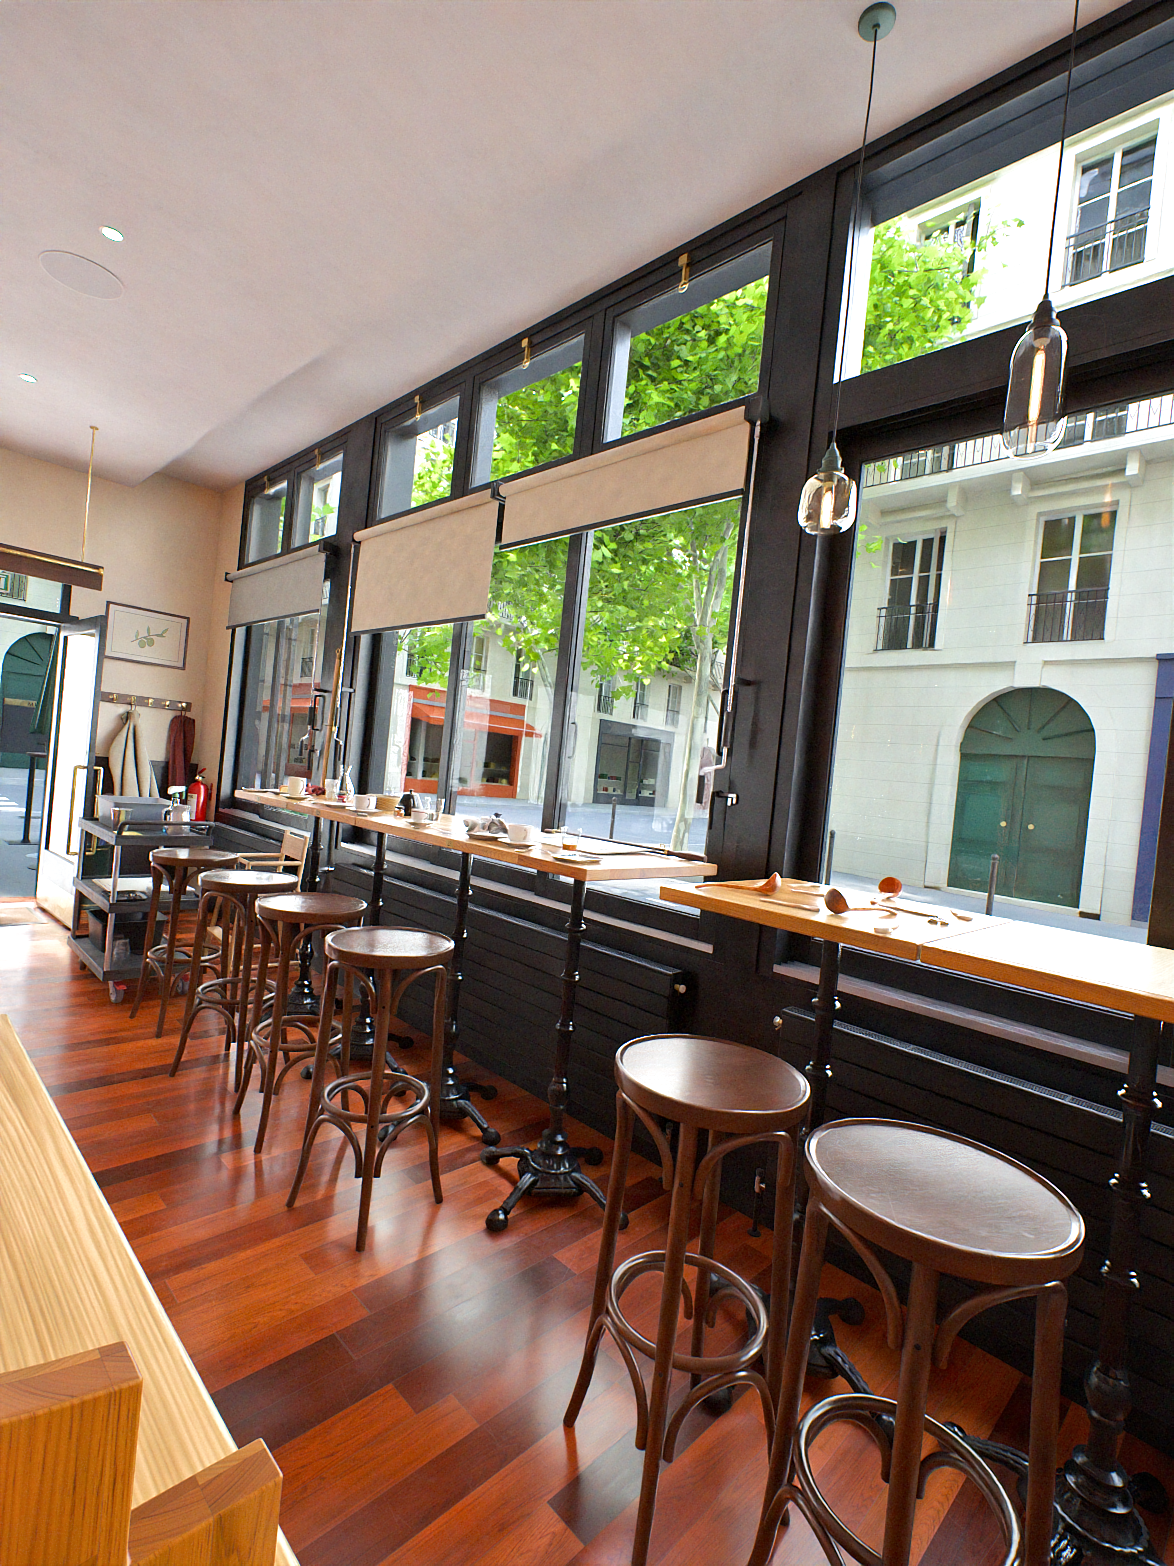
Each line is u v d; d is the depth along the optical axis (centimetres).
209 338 354.2
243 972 294.6
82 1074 294.3
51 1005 362.7
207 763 616.6
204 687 632.3
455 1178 246.9
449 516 378.2
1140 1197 135.0
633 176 256.7
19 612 539.1
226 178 252.1
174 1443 43.2
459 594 366.2
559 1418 159.1
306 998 373.1
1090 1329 168.9
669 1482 147.0
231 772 599.4
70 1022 344.3
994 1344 190.1
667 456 277.2
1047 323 167.5
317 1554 127.6
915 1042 208.2
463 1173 250.4
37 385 421.9
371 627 425.5
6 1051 91.7
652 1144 270.3
